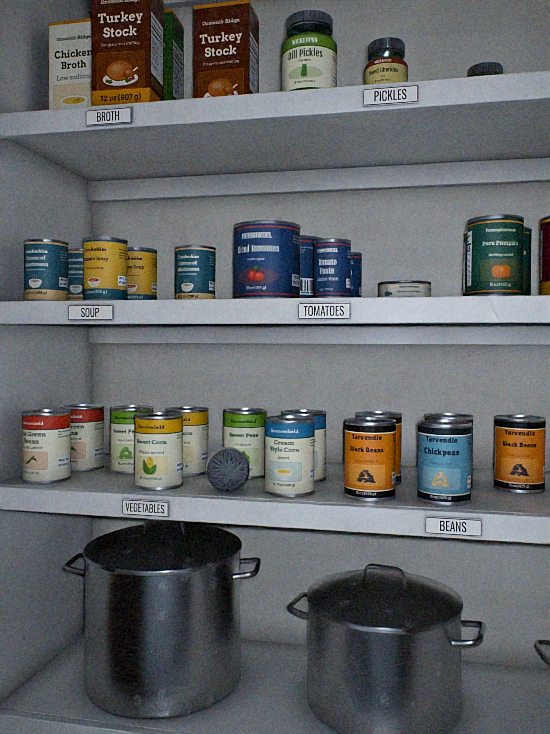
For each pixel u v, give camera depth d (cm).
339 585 106.1
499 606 118.4
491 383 117.9
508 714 102.3
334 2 122.4
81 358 129.5
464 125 97.7
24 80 109.7
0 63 103.3
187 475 109.8
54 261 103.2
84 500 97.9
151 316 95.1
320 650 99.8
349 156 113.7
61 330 122.0
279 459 95.1
